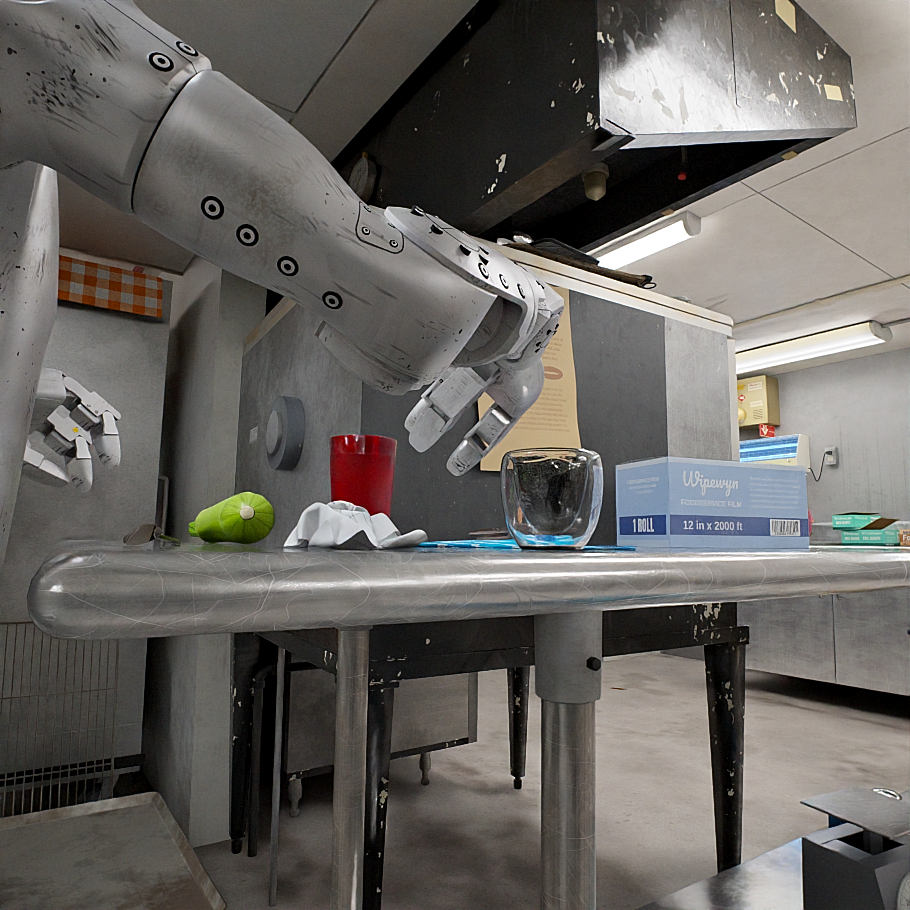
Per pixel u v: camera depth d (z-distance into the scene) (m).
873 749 2.784
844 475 4.196
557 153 1.032
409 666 1.135
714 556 0.552
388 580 0.377
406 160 1.456
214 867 1.722
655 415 1.537
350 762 0.804
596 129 0.965
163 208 0.234
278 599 0.341
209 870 1.706
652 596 0.496
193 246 0.246
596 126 0.964
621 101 0.994
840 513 4.197
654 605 0.507
